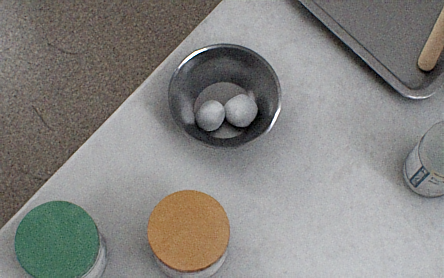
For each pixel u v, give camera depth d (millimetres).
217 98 897
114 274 847
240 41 919
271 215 866
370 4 933
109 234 858
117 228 860
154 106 897
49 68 1760
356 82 908
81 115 1733
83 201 867
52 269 759
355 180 878
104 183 873
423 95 875
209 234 771
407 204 872
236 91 900
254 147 886
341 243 859
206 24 924
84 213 774
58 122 1728
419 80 908
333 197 872
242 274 849
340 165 882
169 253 765
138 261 851
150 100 899
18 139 1716
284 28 924
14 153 1708
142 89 902
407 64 913
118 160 880
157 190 872
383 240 861
